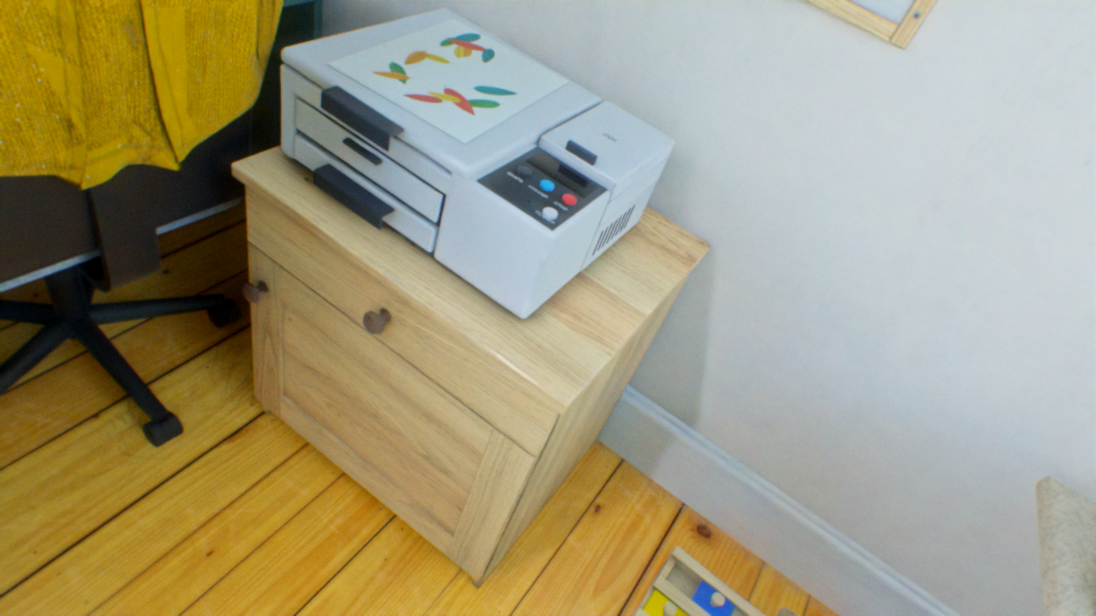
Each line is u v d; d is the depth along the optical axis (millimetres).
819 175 1002
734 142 1046
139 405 1210
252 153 1635
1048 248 889
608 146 914
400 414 1050
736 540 1454
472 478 1028
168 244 1584
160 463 1223
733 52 982
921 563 1244
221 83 824
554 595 1259
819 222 1036
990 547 1151
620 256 1030
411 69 906
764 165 1039
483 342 829
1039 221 879
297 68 854
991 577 1179
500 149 833
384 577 1195
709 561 1402
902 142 921
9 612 1007
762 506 1365
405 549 1240
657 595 1275
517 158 849
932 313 1011
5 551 1060
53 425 1217
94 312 1265
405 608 1169
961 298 978
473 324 845
